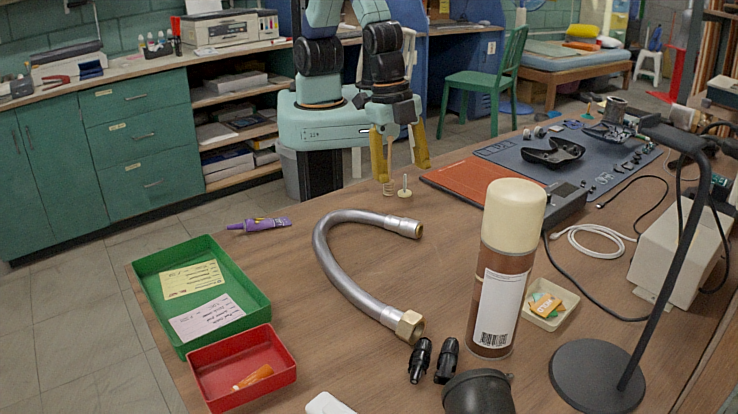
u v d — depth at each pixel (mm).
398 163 2802
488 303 440
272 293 581
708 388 362
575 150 965
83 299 1661
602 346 469
